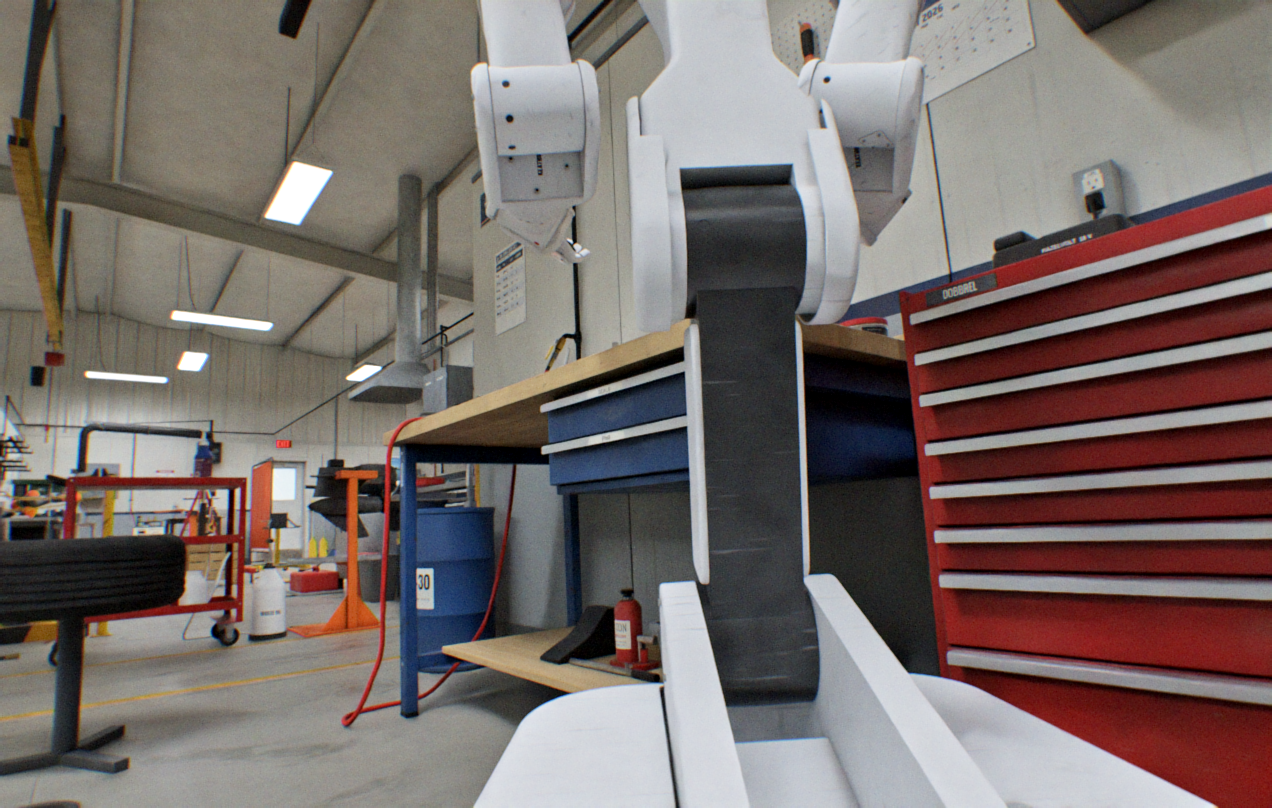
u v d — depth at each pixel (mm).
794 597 686
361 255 9281
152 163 7391
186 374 13022
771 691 682
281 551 13738
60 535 9702
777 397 676
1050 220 1385
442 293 9961
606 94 2696
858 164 781
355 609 3970
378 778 1568
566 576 2547
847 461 1314
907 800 459
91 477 3264
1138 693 808
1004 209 1460
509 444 2363
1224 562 753
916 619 1560
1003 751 536
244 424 13523
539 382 1470
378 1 4967
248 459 13468
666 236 639
